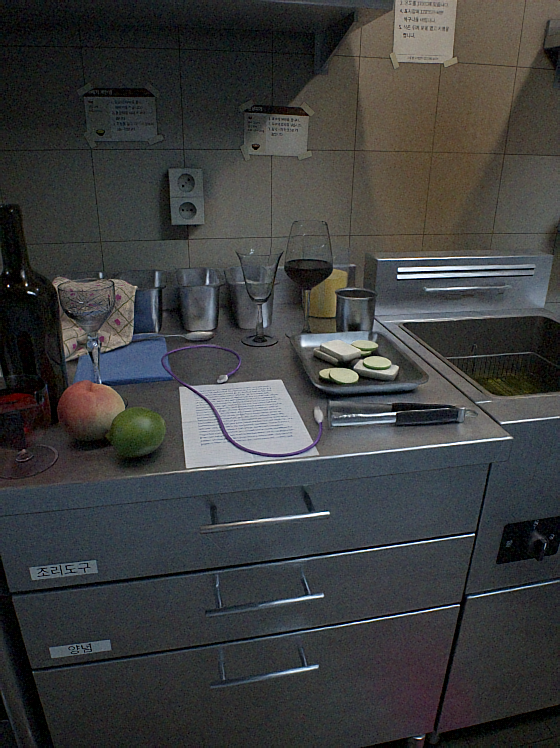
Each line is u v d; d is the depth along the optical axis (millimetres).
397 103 1245
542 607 950
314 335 1036
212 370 932
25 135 1119
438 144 1302
